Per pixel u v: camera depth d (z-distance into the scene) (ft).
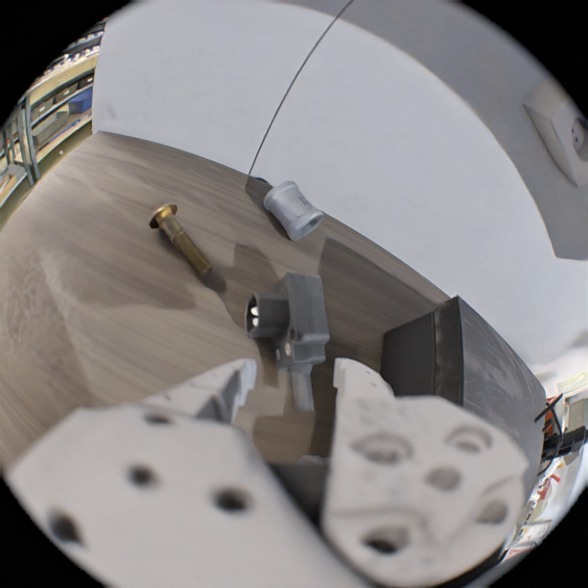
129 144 0.494
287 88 0.392
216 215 0.534
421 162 0.479
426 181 0.522
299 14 0.190
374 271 0.696
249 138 0.538
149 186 0.480
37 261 0.278
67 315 0.300
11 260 0.223
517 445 0.379
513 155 0.318
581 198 0.220
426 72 0.258
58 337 0.276
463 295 0.865
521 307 0.780
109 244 0.390
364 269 0.679
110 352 0.328
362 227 0.737
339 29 0.219
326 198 0.675
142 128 0.498
